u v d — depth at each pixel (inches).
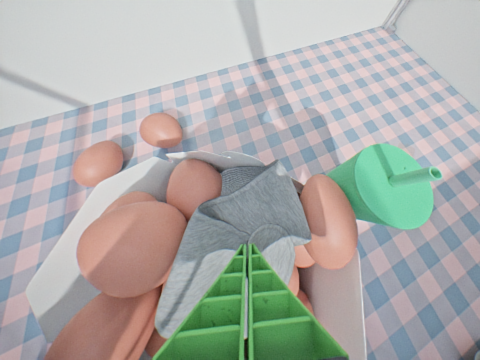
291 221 6.47
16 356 8.58
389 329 9.73
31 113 13.85
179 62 15.48
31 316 9.23
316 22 18.15
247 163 7.59
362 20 20.87
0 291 9.61
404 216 6.36
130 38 12.30
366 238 11.73
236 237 6.13
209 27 13.96
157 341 6.15
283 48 19.34
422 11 19.23
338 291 7.10
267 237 6.16
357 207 7.24
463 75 17.64
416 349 9.42
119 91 15.43
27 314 9.26
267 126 15.33
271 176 6.89
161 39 13.22
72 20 10.26
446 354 9.39
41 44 10.59
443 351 9.44
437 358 9.31
